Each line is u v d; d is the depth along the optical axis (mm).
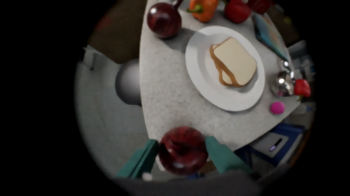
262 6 230
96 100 668
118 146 670
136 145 724
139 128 759
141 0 253
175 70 158
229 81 160
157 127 140
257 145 269
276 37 252
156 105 145
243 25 222
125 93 385
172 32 131
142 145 739
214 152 70
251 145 288
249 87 181
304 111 614
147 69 148
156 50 155
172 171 73
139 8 295
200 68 156
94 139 592
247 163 286
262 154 215
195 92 161
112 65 758
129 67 403
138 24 402
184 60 164
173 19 110
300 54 1338
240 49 162
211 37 172
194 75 148
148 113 140
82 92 613
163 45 159
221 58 148
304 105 628
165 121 144
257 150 246
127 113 750
